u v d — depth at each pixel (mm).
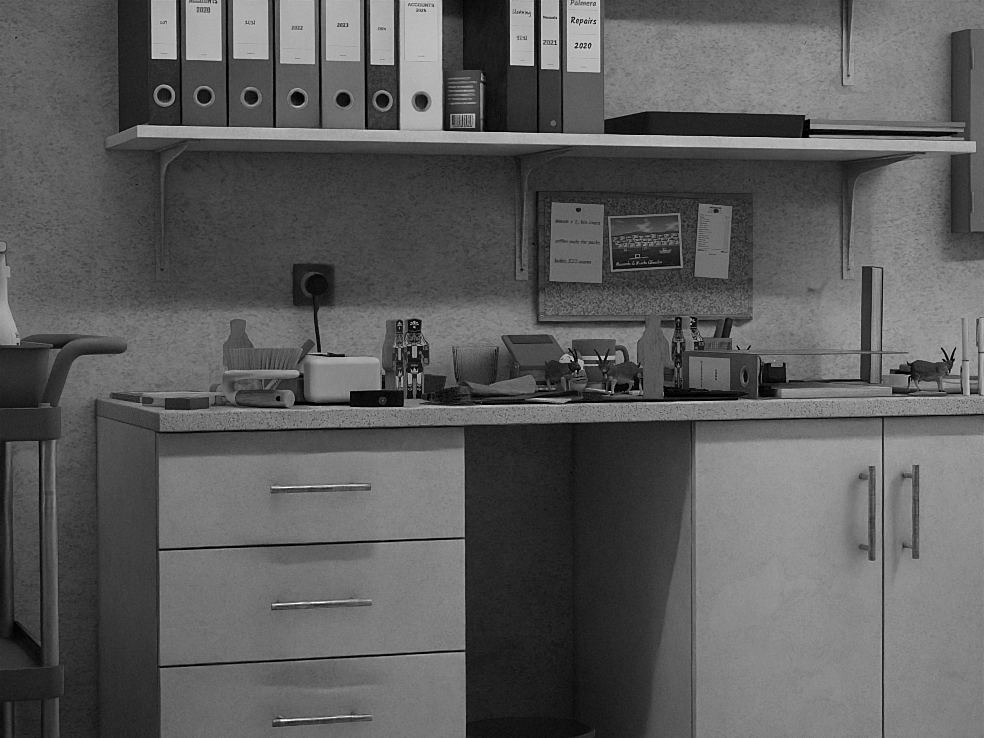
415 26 4061
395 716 3801
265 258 4311
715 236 4571
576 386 4099
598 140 4166
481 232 4440
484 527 4456
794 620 4021
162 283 4252
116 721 4053
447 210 4418
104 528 4144
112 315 4225
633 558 4218
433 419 3791
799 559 4022
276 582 3734
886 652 4078
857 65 4679
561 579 4508
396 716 3802
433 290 4413
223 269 4287
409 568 3803
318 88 4014
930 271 4742
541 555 4494
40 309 4184
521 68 4141
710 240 4568
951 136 4747
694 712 3974
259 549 3724
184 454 3683
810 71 4647
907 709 4094
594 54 4183
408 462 3798
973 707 4135
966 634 4127
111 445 4064
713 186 4588
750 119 4294
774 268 4633
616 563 4296
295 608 3701
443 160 4413
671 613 4058
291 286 4327
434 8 4071
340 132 4017
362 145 4134
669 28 4551
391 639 3796
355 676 3779
